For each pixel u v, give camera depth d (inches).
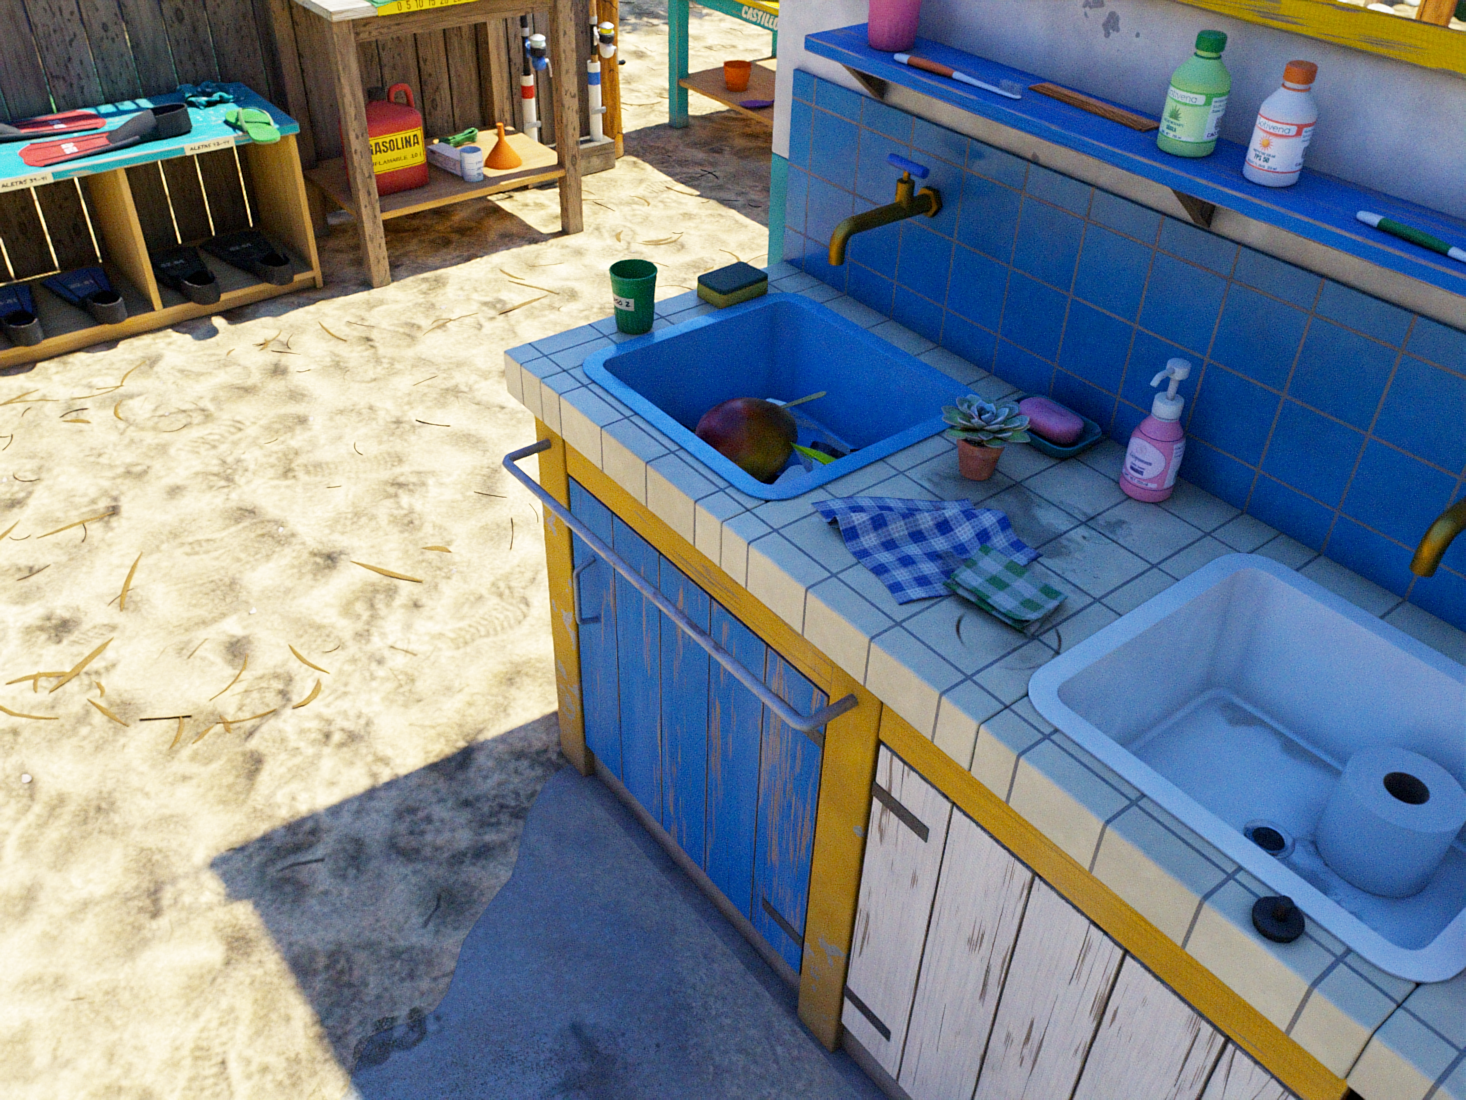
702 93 185.73
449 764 87.65
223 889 78.76
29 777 85.68
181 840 81.72
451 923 77.30
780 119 74.17
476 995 73.43
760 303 73.12
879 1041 65.96
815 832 63.51
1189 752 54.08
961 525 55.63
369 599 101.90
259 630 98.49
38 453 117.57
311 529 109.38
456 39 159.42
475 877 80.09
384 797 85.05
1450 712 49.25
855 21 66.48
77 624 98.56
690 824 75.53
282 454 118.50
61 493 112.79
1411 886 47.87
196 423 122.73
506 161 154.32
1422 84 45.33
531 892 79.34
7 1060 69.31
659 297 147.21
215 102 138.95
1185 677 55.03
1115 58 54.91
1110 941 47.56
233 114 134.01
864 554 54.33
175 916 77.09
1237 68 50.65
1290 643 53.95
